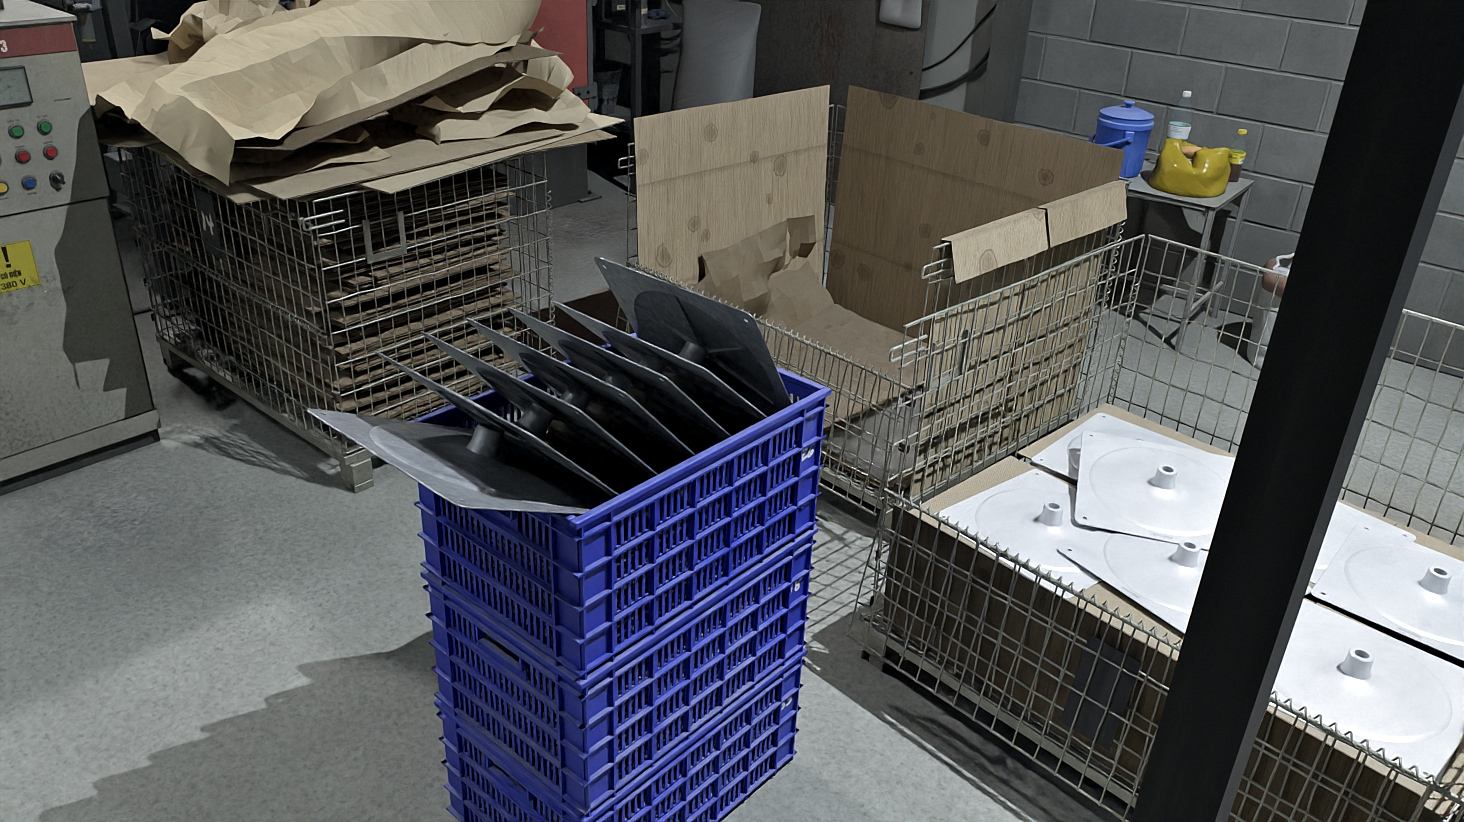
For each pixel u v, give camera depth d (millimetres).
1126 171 4439
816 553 3111
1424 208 881
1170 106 4726
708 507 1851
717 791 2193
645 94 6571
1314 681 2086
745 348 1897
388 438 1626
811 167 4127
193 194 3320
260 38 2943
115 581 2870
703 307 1874
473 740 2057
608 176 6272
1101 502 2568
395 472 3395
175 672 2582
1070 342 3505
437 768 2357
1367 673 2078
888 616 2596
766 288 4041
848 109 4076
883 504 2477
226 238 3551
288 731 2433
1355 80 872
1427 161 857
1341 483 1047
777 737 2314
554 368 1813
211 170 2718
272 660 2631
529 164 5503
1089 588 2332
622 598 1750
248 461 3416
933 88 5388
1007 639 2354
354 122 2919
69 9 3792
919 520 2411
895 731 2510
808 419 1997
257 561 2970
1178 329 4650
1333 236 918
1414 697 2059
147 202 3572
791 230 4149
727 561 1943
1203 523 2506
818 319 4188
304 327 3102
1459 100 837
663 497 1745
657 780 2080
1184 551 2355
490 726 2000
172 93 2764
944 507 2587
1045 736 2328
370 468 3289
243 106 2861
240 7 3460
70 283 3116
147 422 3419
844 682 2647
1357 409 967
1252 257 4701
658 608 1860
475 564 1848
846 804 2317
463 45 3220
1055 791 2372
